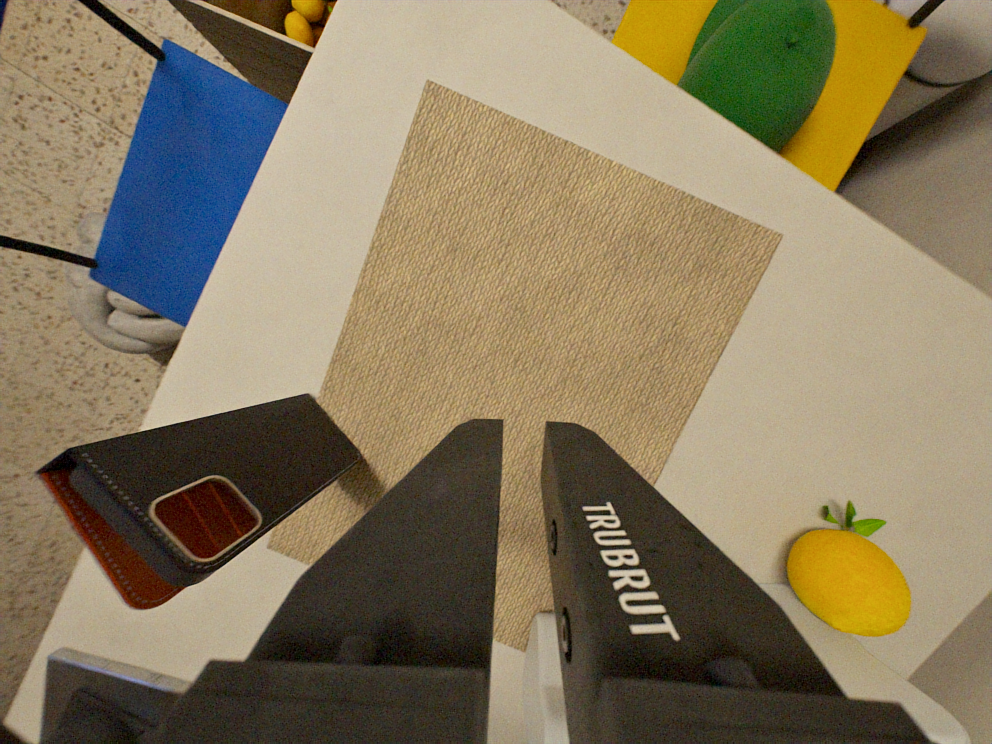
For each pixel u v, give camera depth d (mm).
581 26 240
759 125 420
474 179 252
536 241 257
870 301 258
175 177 523
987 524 278
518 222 255
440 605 51
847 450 274
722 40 400
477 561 58
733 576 57
